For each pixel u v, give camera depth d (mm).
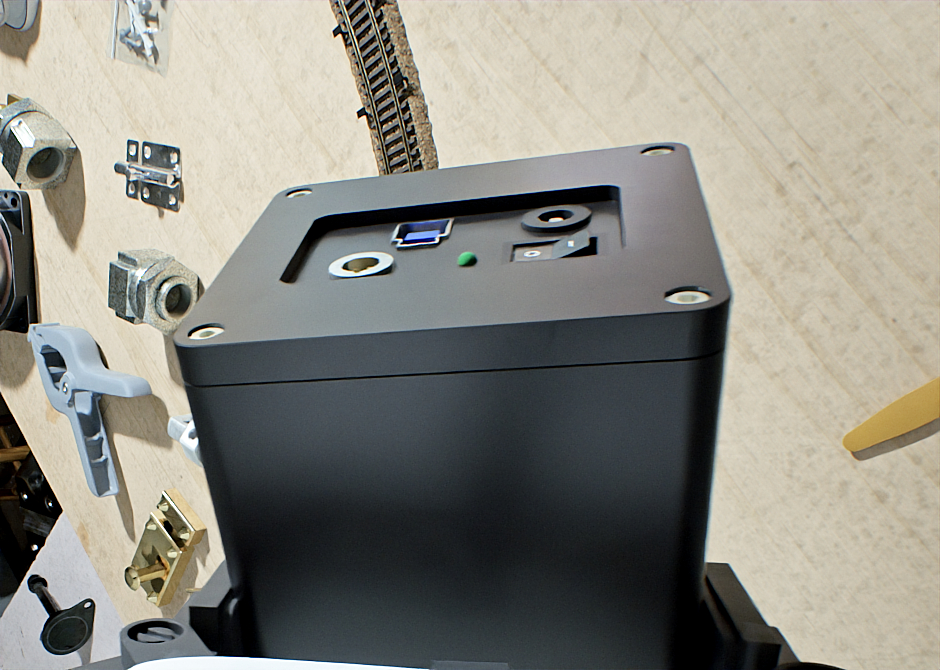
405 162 595
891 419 437
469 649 166
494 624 161
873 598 464
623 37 486
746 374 482
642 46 481
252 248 175
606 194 168
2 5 844
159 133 766
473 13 543
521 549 151
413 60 579
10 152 839
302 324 144
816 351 456
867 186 425
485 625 162
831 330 450
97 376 857
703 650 166
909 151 411
